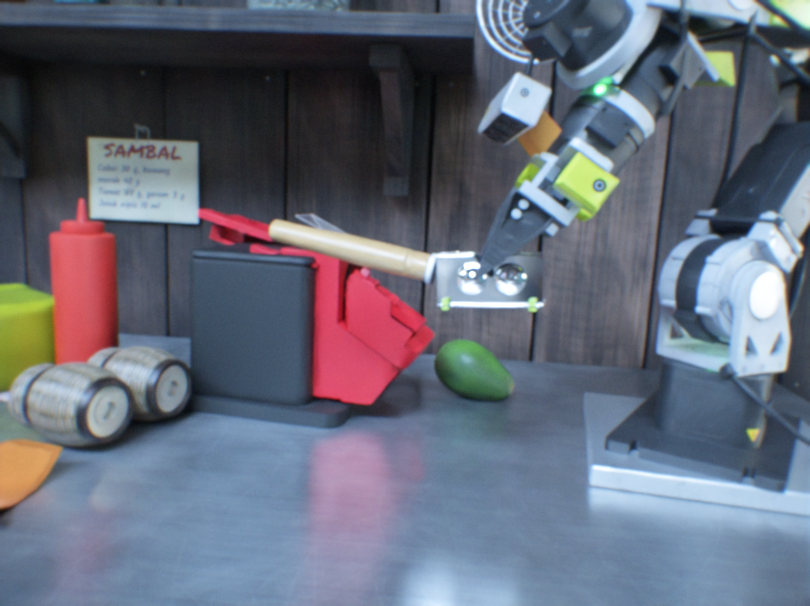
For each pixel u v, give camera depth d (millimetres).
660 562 393
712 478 479
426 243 903
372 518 430
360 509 441
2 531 393
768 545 419
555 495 476
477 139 834
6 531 393
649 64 434
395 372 600
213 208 879
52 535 391
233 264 593
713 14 429
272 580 357
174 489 457
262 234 683
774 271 505
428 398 690
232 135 861
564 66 443
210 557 376
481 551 396
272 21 636
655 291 846
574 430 614
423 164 845
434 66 769
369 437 572
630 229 835
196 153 863
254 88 848
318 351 607
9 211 907
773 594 366
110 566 362
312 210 868
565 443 580
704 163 814
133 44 726
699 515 456
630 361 863
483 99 825
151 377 555
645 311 851
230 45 707
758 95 795
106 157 875
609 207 833
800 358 842
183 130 865
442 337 881
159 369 559
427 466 516
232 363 609
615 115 426
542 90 413
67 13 653
